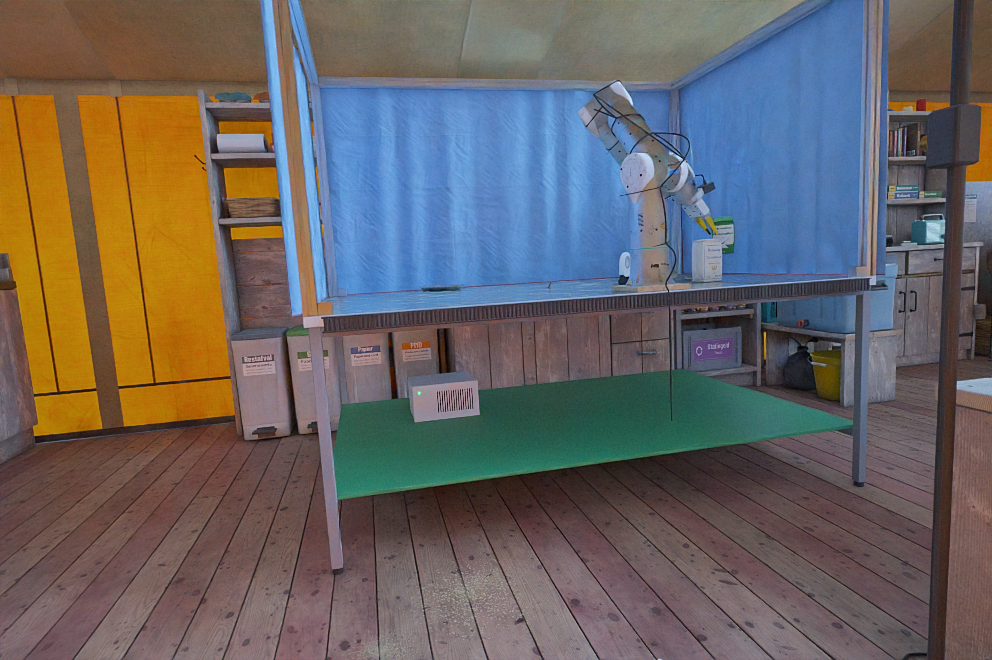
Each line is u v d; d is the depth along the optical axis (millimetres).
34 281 3213
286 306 3468
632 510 2003
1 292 3014
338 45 3128
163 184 3308
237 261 3377
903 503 1941
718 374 3628
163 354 3405
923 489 2039
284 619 1484
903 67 4048
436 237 2946
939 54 3936
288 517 2106
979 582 1004
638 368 3461
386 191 2858
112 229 3273
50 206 3192
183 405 3462
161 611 1550
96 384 3338
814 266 2312
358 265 2882
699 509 1981
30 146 3141
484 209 2993
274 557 1812
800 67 2272
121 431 3397
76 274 3256
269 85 1514
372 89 2793
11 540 2041
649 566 1637
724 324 3840
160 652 1378
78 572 1786
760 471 2289
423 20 3031
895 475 2175
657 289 1823
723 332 3648
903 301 3948
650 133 1920
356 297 2562
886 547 1667
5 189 3137
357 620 1461
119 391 3372
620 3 3086
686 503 2034
